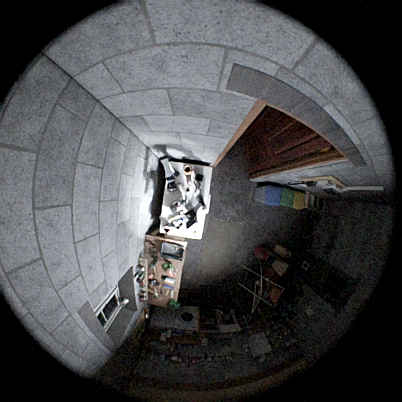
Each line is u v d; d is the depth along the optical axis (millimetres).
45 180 256
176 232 1608
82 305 371
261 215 2374
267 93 287
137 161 1096
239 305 2523
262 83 249
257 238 2403
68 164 370
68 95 215
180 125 724
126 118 638
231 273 2474
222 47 153
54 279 247
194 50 180
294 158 1048
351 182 507
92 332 322
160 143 1111
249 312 2530
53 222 310
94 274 573
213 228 2432
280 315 1921
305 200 1817
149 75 296
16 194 117
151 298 1672
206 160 1512
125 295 1216
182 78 318
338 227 1356
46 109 149
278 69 159
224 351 1257
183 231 1603
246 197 2372
